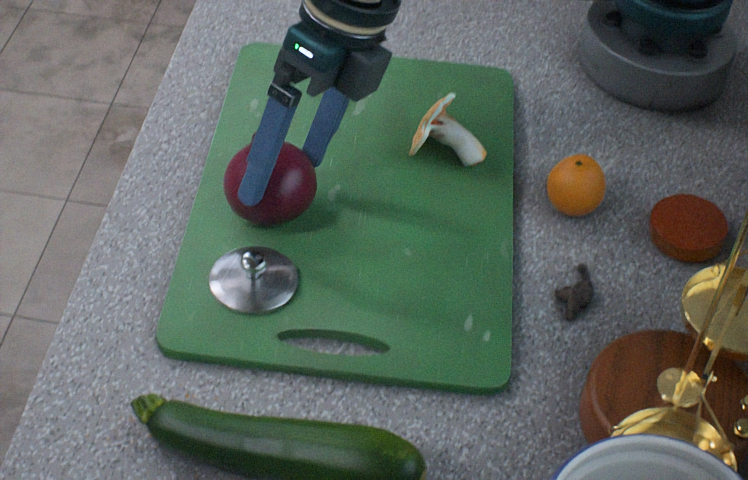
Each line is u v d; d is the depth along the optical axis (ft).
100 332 2.816
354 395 2.710
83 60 8.465
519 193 3.259
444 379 2.712
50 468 2.514
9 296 6.730
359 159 3.283
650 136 3.472
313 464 2.402
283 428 2.459
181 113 3.456
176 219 3.122
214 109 3.477
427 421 2.662
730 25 3.676
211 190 3.162
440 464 2.574
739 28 3.934
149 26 8.817
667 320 2.922
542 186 3.285
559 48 3.790
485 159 3.307
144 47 8.614
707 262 3.083
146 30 8.776
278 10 3.880
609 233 3.153
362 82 2.735
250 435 2.454
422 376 2.716
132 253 3.020
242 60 3.605
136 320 2.851
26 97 8.117
